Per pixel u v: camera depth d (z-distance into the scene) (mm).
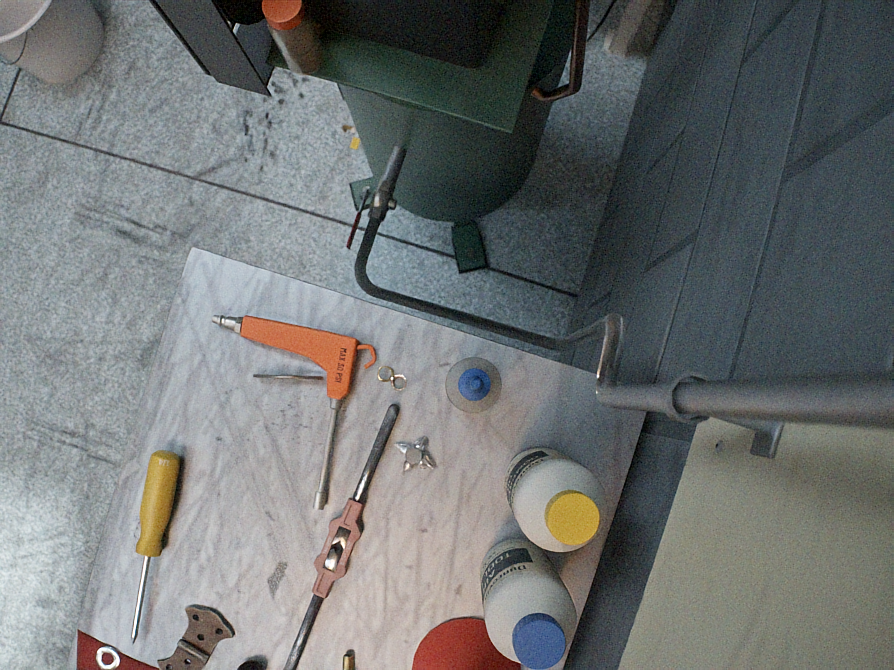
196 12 530
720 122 729
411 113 802
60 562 1470
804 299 405
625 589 571
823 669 226
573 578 632
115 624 630
